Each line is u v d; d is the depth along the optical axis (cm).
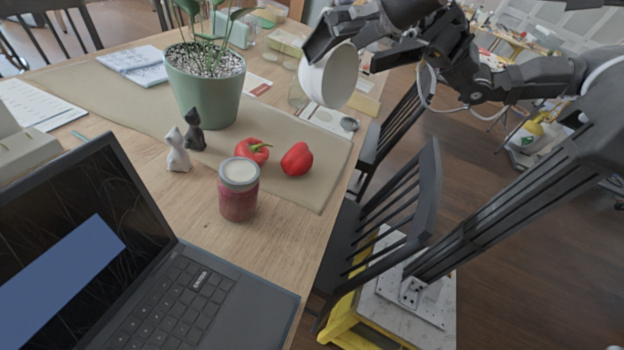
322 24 26.2
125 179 31.0
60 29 209.2
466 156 247.9
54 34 80.3
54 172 23.9
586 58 45.4
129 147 57.4
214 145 64.5
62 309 27.5
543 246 187.4
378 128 150.2
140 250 35.7
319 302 117.4
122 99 66.8
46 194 23.7
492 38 508.5
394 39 40.4
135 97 68.7
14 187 21.5
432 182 60.2
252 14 137.1
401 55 39.1
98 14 242.9
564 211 228.2
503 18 483.2
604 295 170.0
